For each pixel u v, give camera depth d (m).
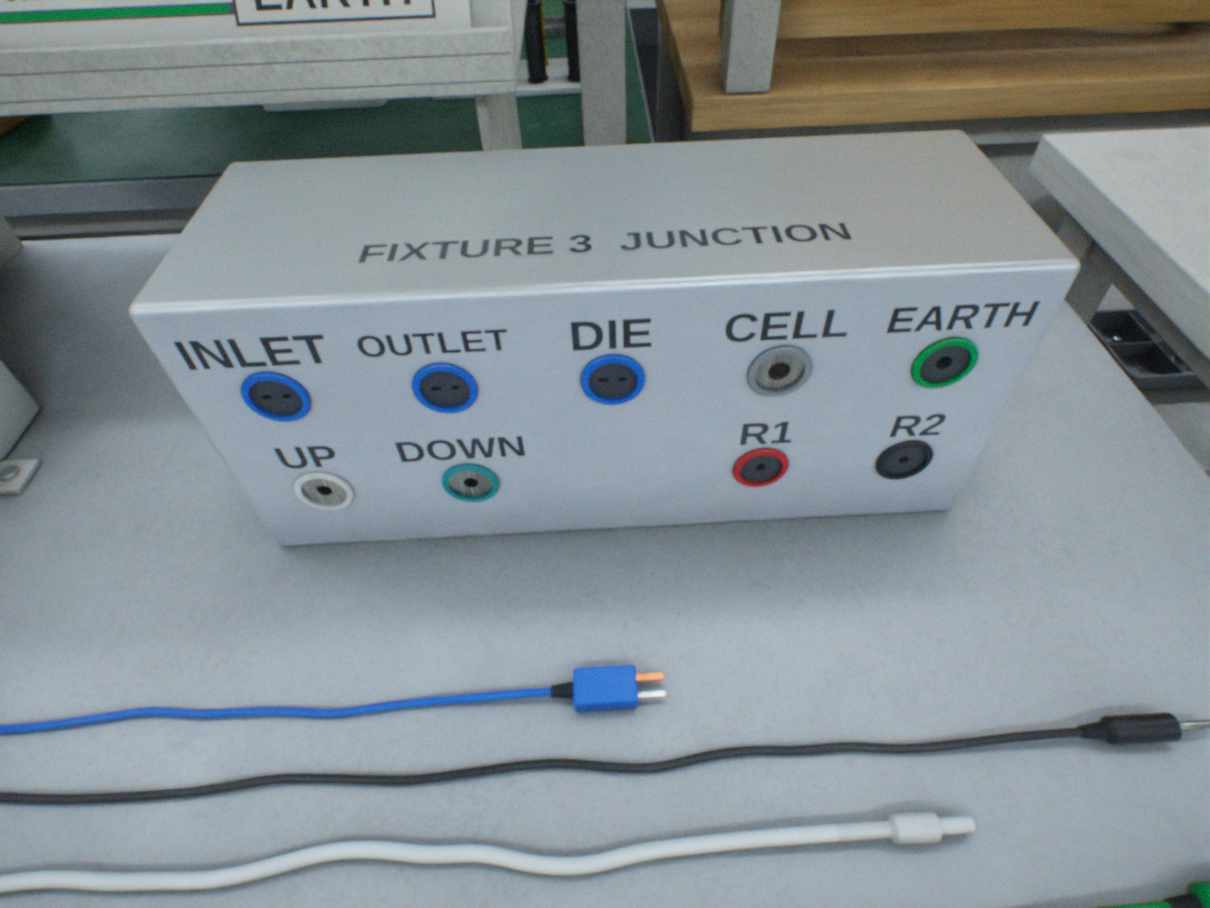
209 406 0.291
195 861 0.269
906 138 0.335
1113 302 1.483
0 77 0.329
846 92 0.627
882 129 0.688
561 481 0.337
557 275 0.264
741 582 0.346
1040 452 0.400
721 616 0.334
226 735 0.301
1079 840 0.267
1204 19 0.640
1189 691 0.305
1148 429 0.410
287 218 0.297
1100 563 0.350
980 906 0.254
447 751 0.294
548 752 0.293
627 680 0.304
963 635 0.325
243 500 0.388
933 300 0.270
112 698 0.313
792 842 0.263
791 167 0.318
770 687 0.310
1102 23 0.638
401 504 0.344
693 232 0.282
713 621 0.332
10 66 0.325
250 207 0.304
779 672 0.315
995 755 0.289
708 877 0.261
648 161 0.325
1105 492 0.380
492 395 0.294
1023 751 0.290
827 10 0.618
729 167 0.319
